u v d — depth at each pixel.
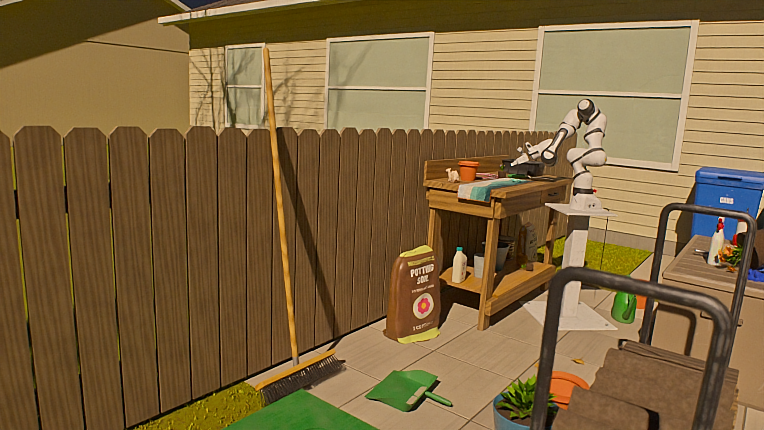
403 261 2.890
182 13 9.765
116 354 1.899
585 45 5.531
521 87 6.041
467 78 6.460
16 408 1.644
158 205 1.941
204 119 10.087
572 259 3.337
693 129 4.986
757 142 4.666
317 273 2.704
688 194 5.088
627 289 0.916
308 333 2.724
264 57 2.261
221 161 2.131
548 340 1.022
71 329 1.753
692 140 5.004
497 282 3.409
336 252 2.803
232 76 9.389
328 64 7.856
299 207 2.525
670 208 1.914
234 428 1.945
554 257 4.963
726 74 4.756
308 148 2.508
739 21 4.626
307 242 2.608
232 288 2.282
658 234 1.953
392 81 7.186
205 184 2.089
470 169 3.286
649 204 5.336
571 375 2.254
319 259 2.699
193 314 2.142
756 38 4.566
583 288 4.067
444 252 3.727
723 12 4.703
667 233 5.256
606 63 5.421
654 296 0.889
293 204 2.491
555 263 4.729
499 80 6.208
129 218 1.859
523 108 6.057
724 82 4.770
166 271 2.012
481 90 6.371
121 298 1.882
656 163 5.221
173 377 2.112
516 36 6.000
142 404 2.016
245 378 2.460
